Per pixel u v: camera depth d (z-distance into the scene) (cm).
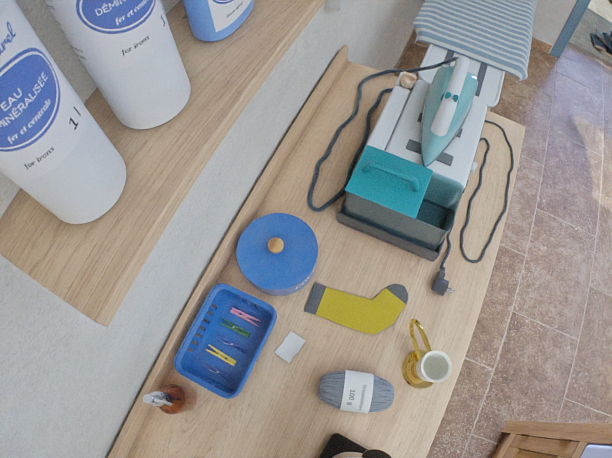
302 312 87.0
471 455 150.3
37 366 45.1
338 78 112.5
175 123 35.6
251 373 82.4
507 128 104.2
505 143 102.2
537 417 154.0
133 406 74.5
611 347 162.7
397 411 78.2
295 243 84.9
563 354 163.8
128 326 65.2
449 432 154.8
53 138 23.0
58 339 48.0
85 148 26.4
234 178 83.5
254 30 40.3
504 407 157.1
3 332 37.7
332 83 111.0
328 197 97.4
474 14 124.6
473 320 84.6
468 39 118.8
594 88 226.6
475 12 125.1
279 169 99.3
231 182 83.0
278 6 41.9
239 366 82.6
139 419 75.9
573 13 200.4
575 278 177.4
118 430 74.5
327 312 86.1
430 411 77.7
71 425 56.9
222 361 83.1
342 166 100.7
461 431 154.6
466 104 83.2
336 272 90.2
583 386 157.1
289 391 80.7
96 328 56.1
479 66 116.3
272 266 83.2
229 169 79.5
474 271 88.9
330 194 97.7
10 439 42.5
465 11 125.2
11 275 36.7
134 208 32.4
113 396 68.0
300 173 100.3
